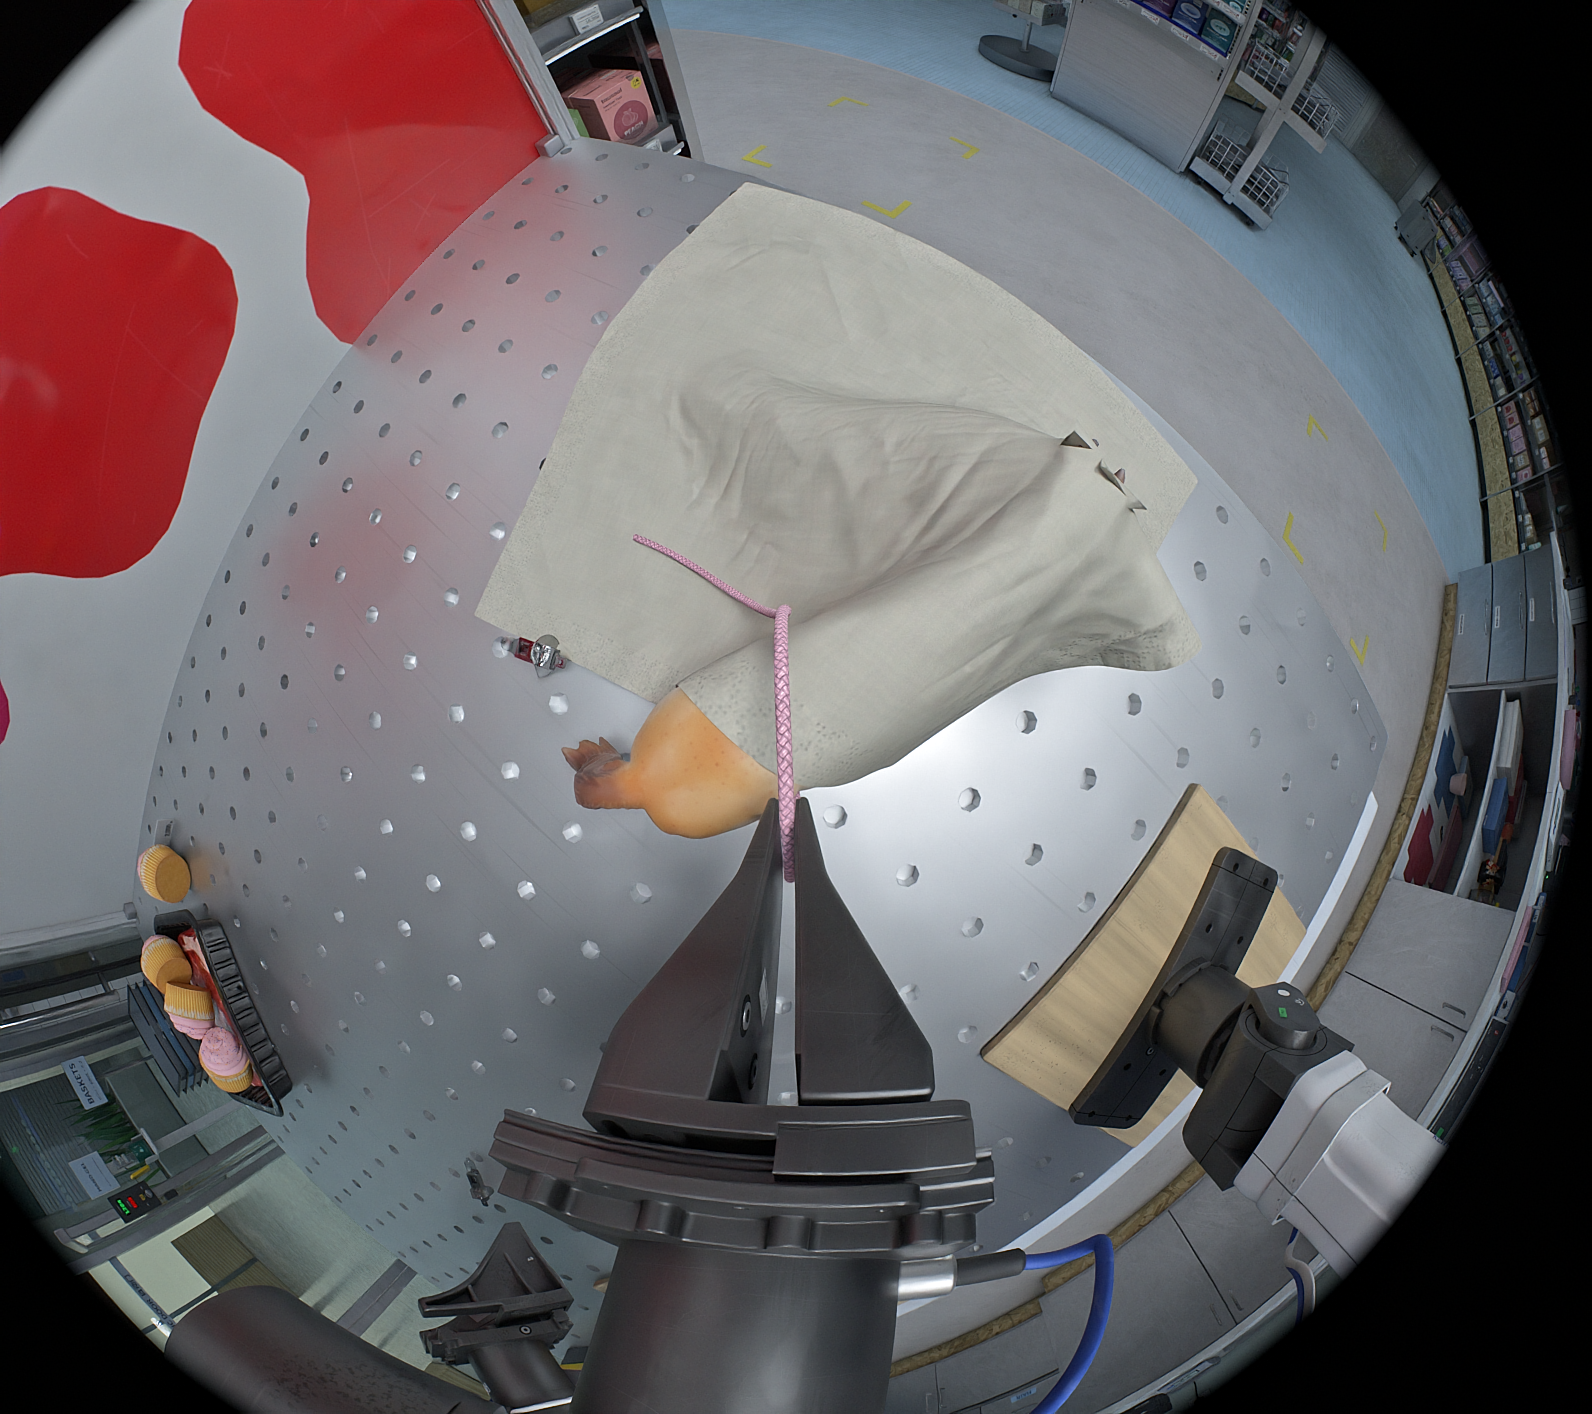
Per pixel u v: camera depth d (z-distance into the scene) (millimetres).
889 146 1229
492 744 306
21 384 97
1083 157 1101
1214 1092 116
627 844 288
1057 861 248
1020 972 255
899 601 141
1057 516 119
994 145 1166
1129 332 1068
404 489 333
